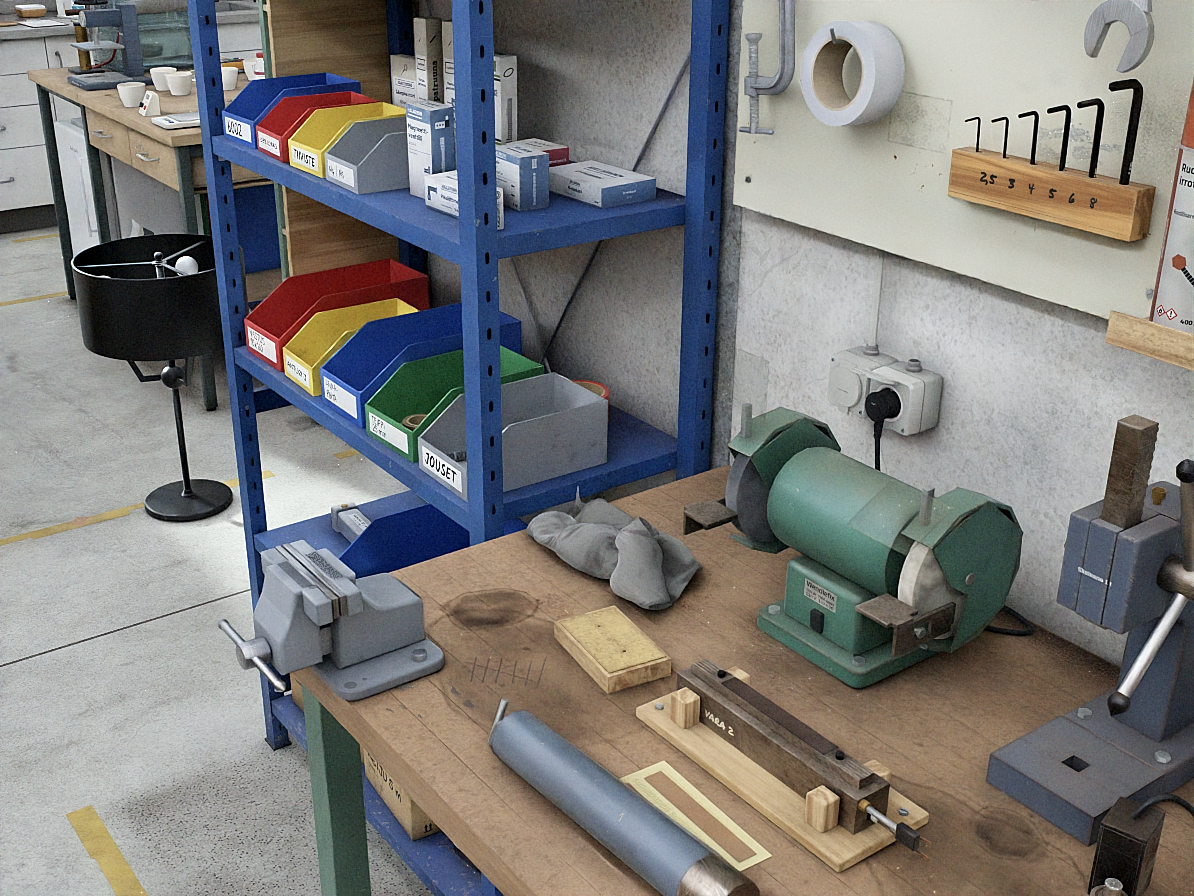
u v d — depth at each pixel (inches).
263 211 201.68
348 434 85.52
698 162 74.77
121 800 106.46
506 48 90.42
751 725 53.79
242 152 88.58
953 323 65.37
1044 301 60.87
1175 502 49.85
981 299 63.68
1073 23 54.34
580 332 91.29
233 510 151.97
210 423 174.13
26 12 255.17
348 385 85.48
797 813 51.40
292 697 110.24
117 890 97.38
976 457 66.18
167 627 129.60
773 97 68.84
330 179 80.60
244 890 97.55
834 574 61.33
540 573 68.88
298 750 112.47
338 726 66.20
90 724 115.45
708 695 55.68
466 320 69.89
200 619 130.96
